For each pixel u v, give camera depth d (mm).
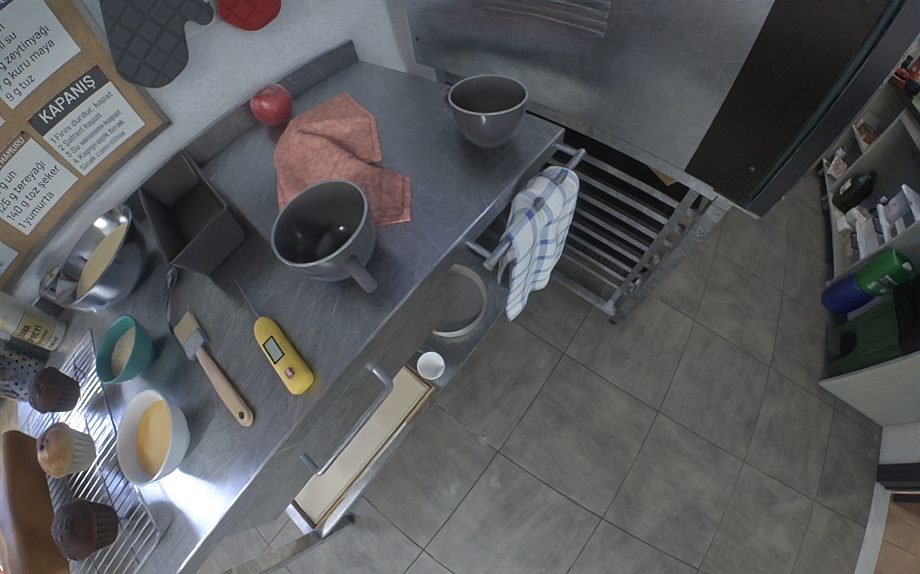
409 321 408
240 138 538
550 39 511
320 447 352
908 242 790
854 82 244
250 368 294
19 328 202
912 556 470
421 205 417
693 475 883
